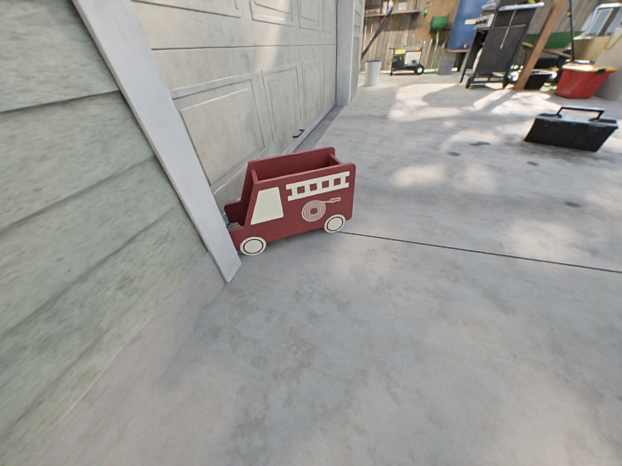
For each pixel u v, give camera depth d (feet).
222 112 2.733
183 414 1.544
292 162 2.762
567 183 3.616
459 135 5.674
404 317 2.005
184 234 1.780
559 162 4.213
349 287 2.286
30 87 0.893
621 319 1.881
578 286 2.149
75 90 1.024
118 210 1.288
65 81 0.990
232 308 2.170
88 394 1.249
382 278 2.351
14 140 0.884
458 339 1.832
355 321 2.001
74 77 1.017
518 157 4.478
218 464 1.345
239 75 2.951
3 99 0.831
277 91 4.063
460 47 15.204
